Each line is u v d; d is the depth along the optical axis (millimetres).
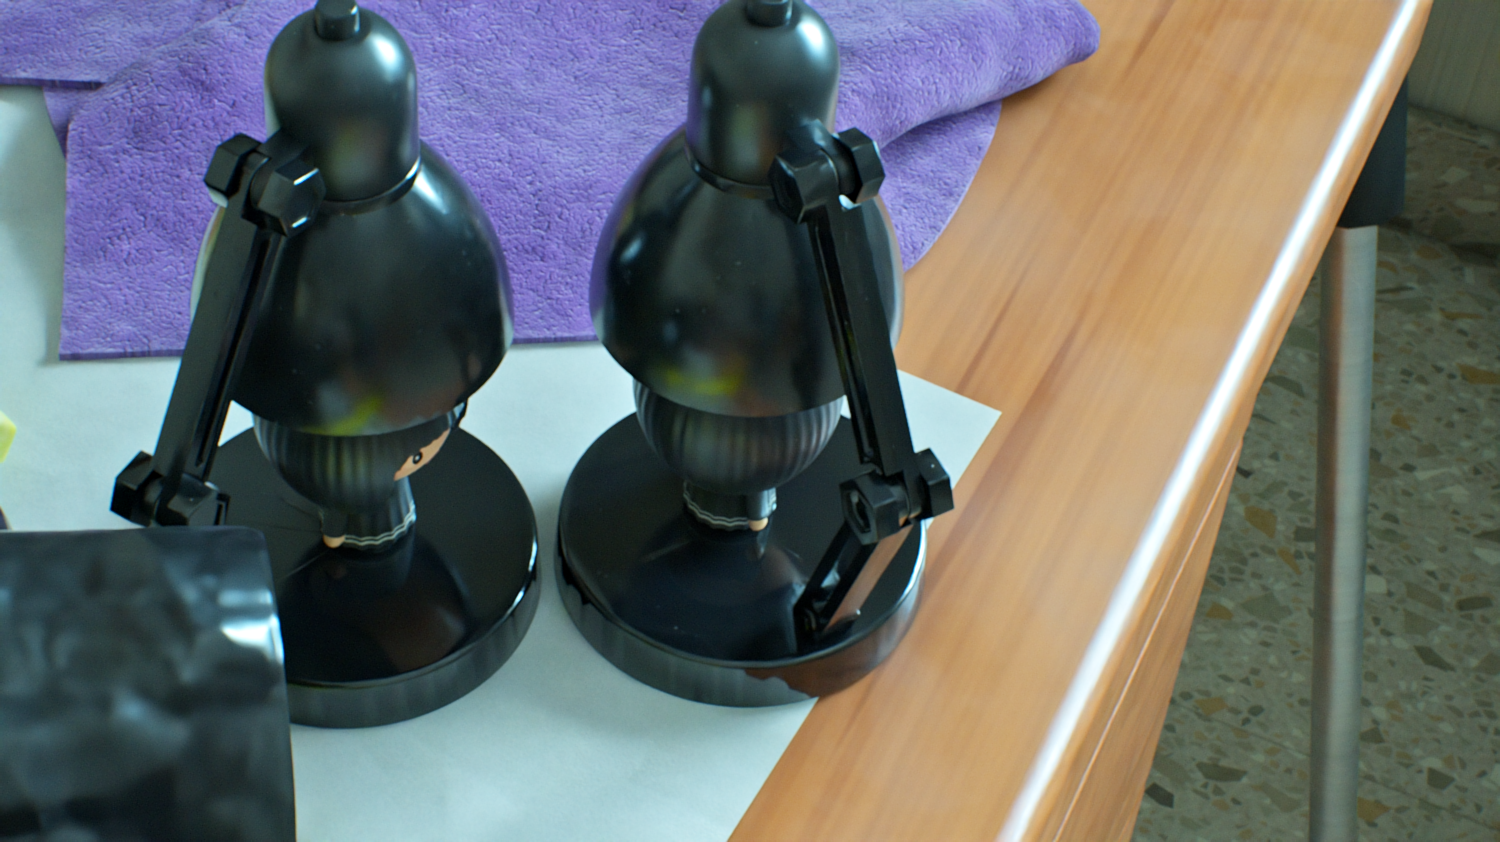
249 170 383
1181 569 668
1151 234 535
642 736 449
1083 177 545
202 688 370
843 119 515
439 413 413
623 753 446
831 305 401
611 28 553
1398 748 1379
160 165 518
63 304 502
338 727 445
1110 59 569
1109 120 556
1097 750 631
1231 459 693
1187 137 554
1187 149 552
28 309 504
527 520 464
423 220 401
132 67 530
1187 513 494
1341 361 1019
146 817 369
